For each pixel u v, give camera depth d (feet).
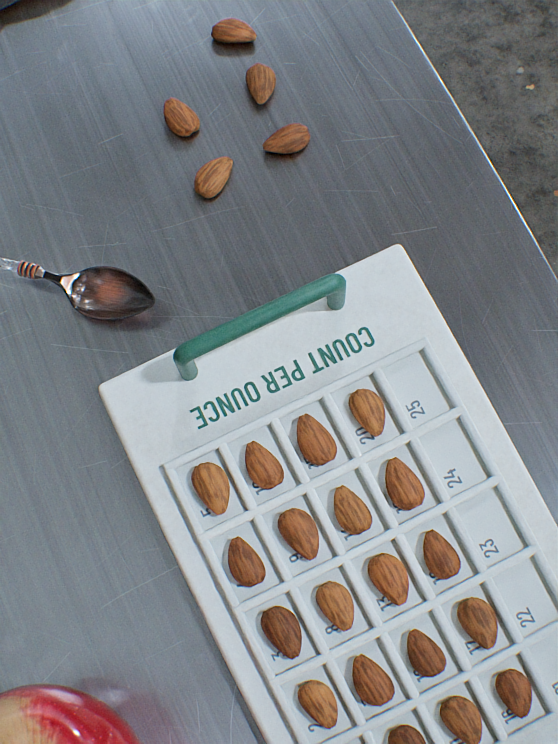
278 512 1.371
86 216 1.532
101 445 1.431
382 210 1.521
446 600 1.319
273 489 1.380
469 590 1.334
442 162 1.542
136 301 1.461
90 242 1.520
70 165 1.558
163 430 1.408
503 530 1.355
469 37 5.031
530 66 4.975
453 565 1.323
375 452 1.377
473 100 4.923
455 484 1.375
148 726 1.319
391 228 1.513
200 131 1.568
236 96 1.584
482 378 1.444
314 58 1.601
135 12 1.638
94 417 1.443
